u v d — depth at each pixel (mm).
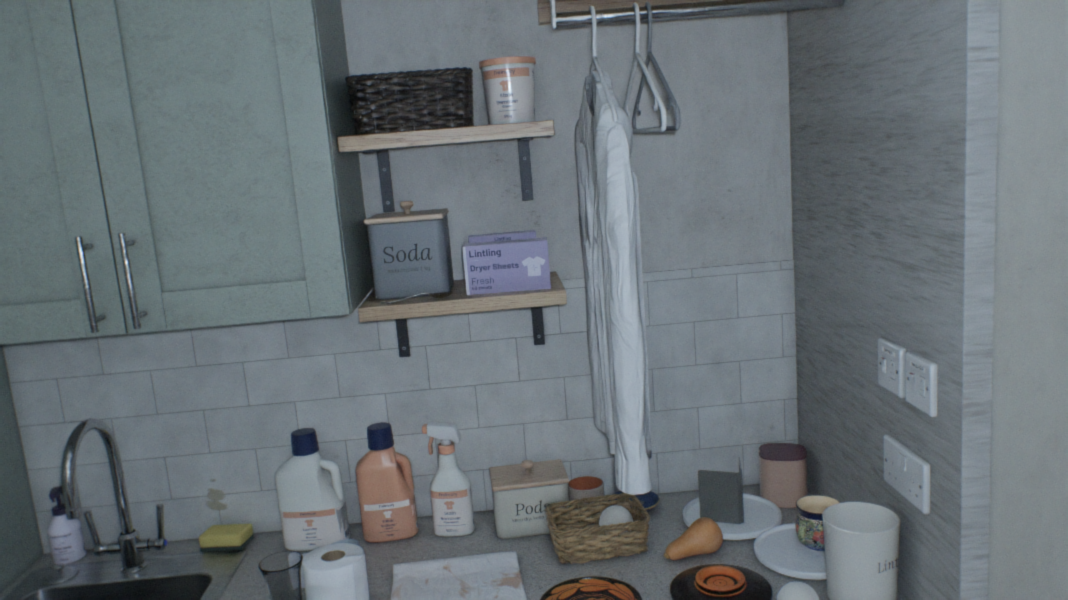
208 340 1856
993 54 1152
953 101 1194
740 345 1925
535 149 1831
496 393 1914
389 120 1601
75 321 1524
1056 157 1323
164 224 1510
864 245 1525
